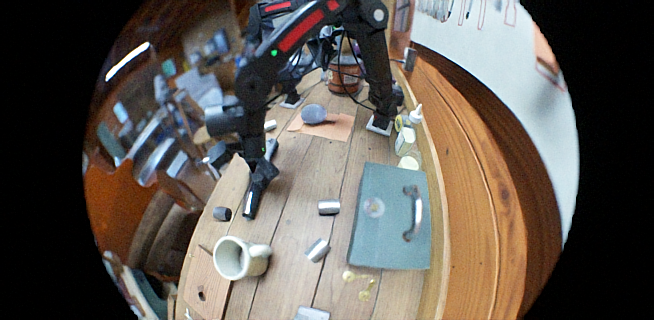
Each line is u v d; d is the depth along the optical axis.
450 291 0.133
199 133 0.980
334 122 0.516
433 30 0.249
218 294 0.170
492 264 0.081
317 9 0.137
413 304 0.177
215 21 1.637
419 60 0.461
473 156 0.191
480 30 0.084
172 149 1.781
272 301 0.194
